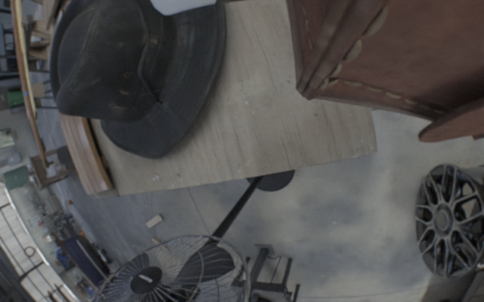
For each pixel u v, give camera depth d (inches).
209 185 50.06
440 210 19.93
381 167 30.66
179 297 12.44
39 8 78.90
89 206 118.72
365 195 33.74
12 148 167.11
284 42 6.57
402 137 27.12
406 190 29.30
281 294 36.87
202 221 56.89
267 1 6.14
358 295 42.62
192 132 9.91
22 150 183.73
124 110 8.41
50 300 210.10
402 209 30.66
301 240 44.07
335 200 36.99
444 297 29.07
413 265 32.18
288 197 41.50
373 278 38.61
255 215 47.16
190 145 10.27
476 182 13.61
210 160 10.03
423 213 26.32
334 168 35.00
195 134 9.87
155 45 6.87
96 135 15.29
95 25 4.42
